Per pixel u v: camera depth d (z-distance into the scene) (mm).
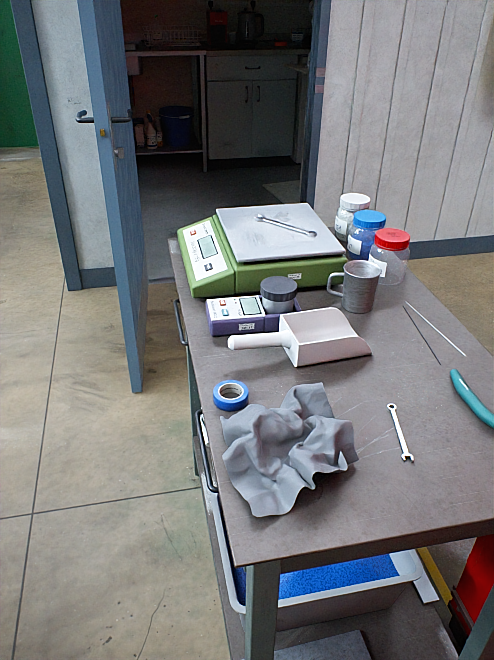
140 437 1993
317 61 2489
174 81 4570
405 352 1015
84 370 2312
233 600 1111
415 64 2602
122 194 1880
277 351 1013
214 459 792
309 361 964
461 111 2780
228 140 4355
